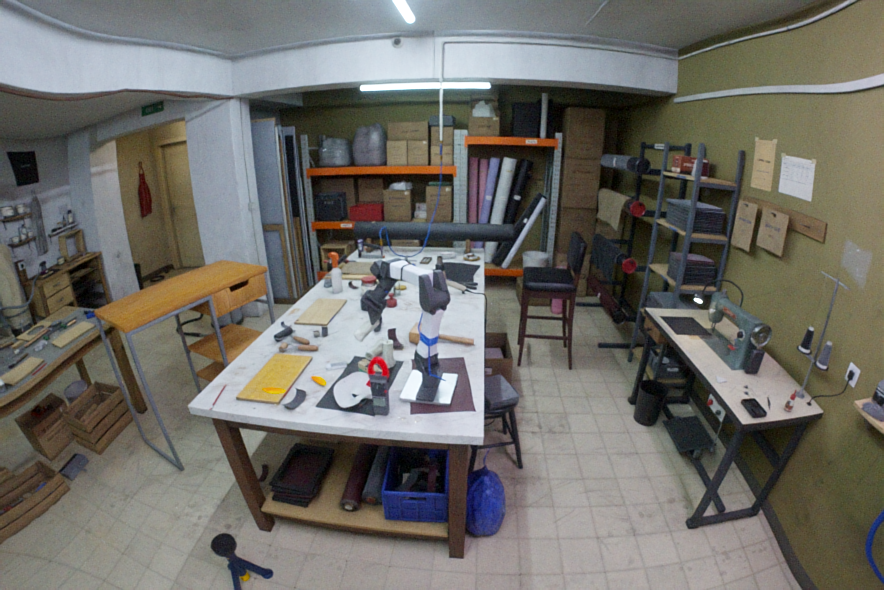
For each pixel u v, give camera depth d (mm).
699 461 2000
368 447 1920
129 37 1709
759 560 1326
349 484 1686
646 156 3622
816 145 1349
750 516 1614
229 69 3019
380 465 1790
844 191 1186
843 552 953
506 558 1609
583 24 2493
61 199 3296
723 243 2264
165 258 5575
